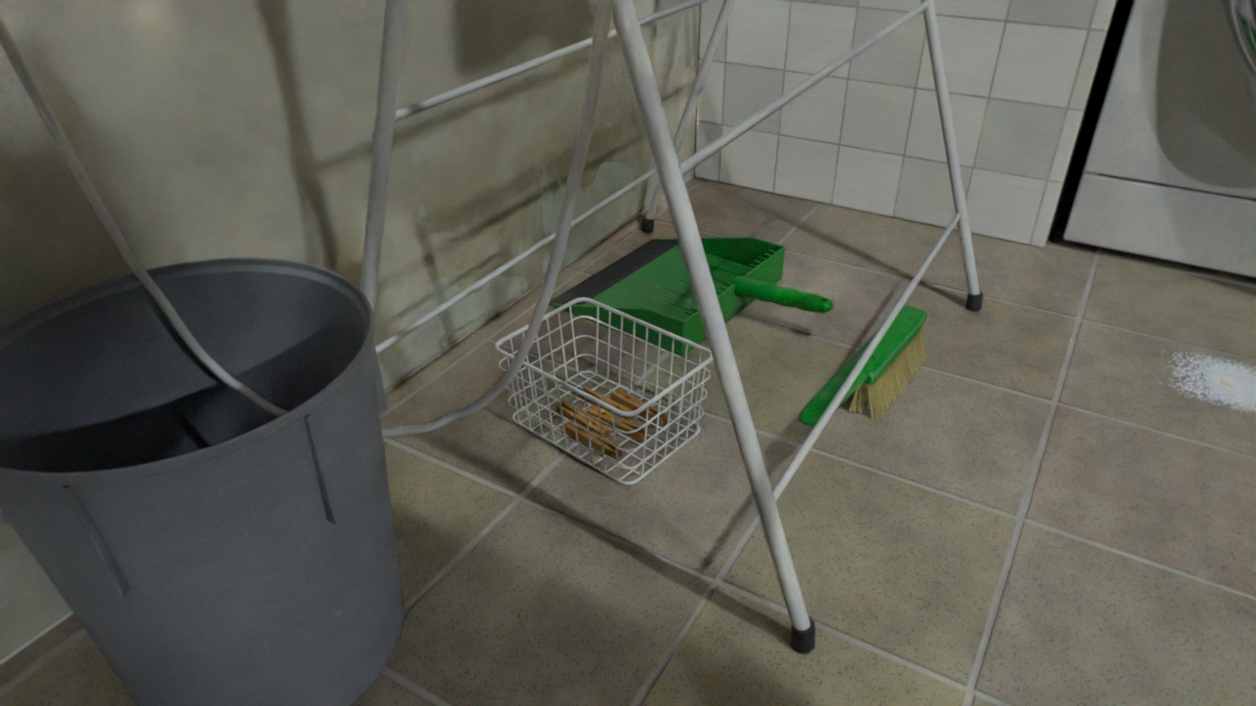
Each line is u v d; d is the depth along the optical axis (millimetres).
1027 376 952
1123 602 683
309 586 527
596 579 708
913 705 607
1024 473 815
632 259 1197
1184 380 942
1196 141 1069
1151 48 1046
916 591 694
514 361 510
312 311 618
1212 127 1053
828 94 1276
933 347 1004
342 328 605
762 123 1354
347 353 615
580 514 773
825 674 629
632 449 777
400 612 658
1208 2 996
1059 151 1151
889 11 1176
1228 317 1056
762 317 1066
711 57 1094
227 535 469
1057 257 1198
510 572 716
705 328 544
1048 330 1034
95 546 443
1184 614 672
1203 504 777
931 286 1130
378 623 609
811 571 713
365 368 526
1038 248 1223
